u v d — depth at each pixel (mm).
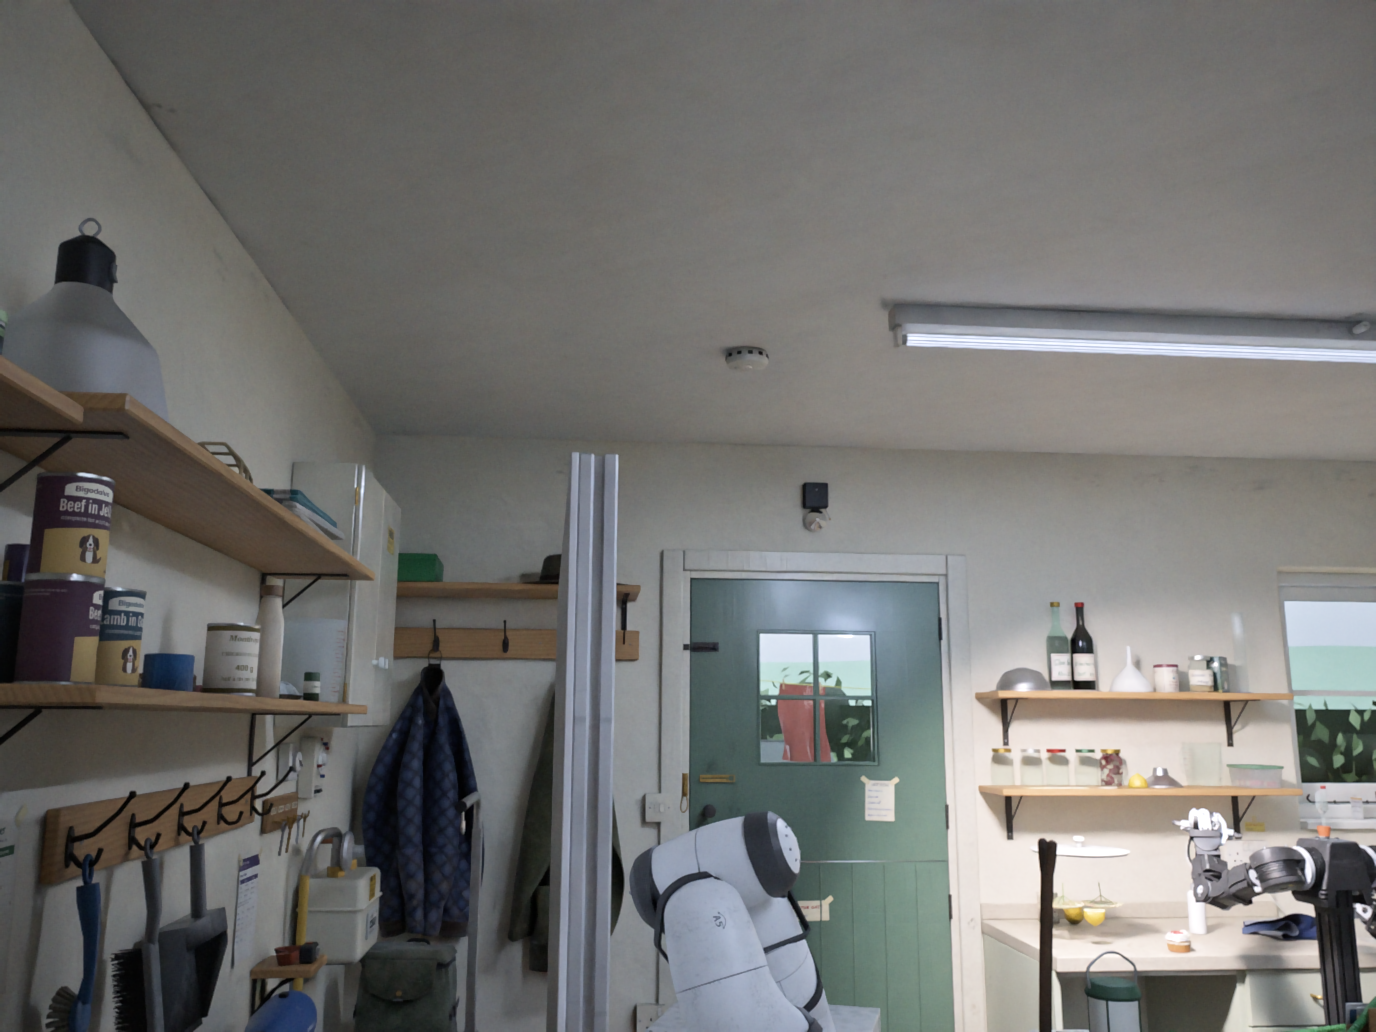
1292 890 2744
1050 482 3897
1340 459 3988
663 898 1314
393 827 3445
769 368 3003
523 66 1625
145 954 1658
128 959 1669
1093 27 1526
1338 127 1777
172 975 1768
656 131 1801
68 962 1548
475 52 1591
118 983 1649
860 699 3704
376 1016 3083
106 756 1655
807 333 2731
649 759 3602
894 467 3855
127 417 1185
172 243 1871
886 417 3477
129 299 1700
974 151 1858
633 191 2006
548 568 3455
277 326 2511
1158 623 3839
